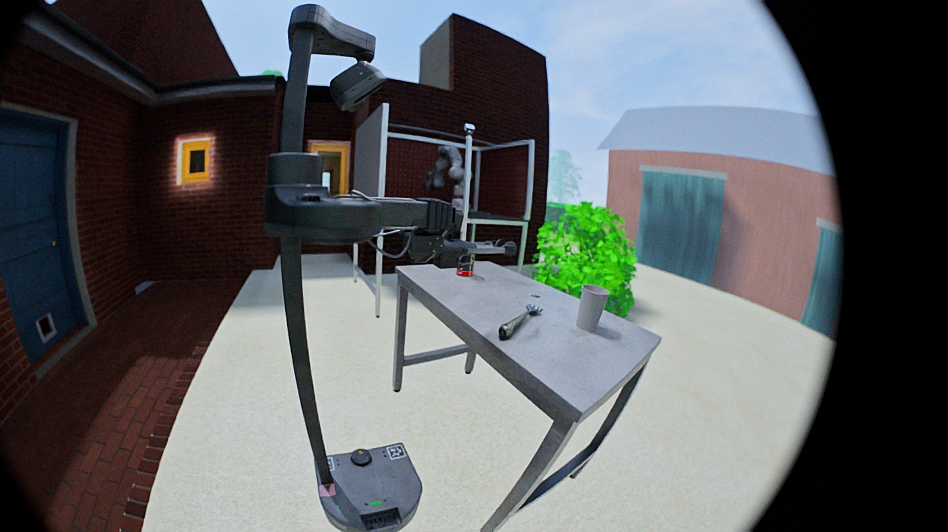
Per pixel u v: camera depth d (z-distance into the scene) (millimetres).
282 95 3425
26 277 634
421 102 3041
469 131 1112
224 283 3019
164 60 2210
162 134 2354
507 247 640
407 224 458
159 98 2019
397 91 2905
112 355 1176
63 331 1048
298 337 485
